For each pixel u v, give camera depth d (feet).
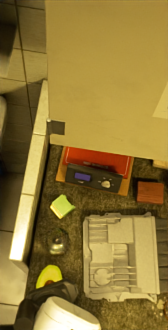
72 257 3.553
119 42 1.217
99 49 1.265
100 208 3.700
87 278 3.483
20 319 2.438
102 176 3.628
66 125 1.852
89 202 3.710
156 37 1.171
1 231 6.170
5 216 6.241
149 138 1.861
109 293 3.458
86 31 1.190
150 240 3.508
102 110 1.659
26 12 2.728
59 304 2.516
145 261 3.451
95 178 3.646
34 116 4.295
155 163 3.789
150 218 3.566
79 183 3.688
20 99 3.964
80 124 1.820
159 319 3.448
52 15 1.144
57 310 2.456
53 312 2.460
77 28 1.183
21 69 3.429
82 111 1.693
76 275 3.510
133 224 3.549
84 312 2.607
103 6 1.081
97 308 3.441
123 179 3.763
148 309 3.466
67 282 3.135
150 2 1.043
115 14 1.104
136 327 3.417
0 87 3.787
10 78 3.600
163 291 3.389
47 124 1.838
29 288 3.453
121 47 1.239
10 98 3.973
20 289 5.940
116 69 1.358
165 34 1.153
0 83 3.713
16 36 2.999
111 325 3.409
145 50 1.237
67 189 3.733
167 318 3.429
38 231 3.601
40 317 2.506
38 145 3.321
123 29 1.158
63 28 1.192
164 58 1.262
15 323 2.437
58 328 2.452
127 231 3.536
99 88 1.493
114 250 3.569
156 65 1.304
